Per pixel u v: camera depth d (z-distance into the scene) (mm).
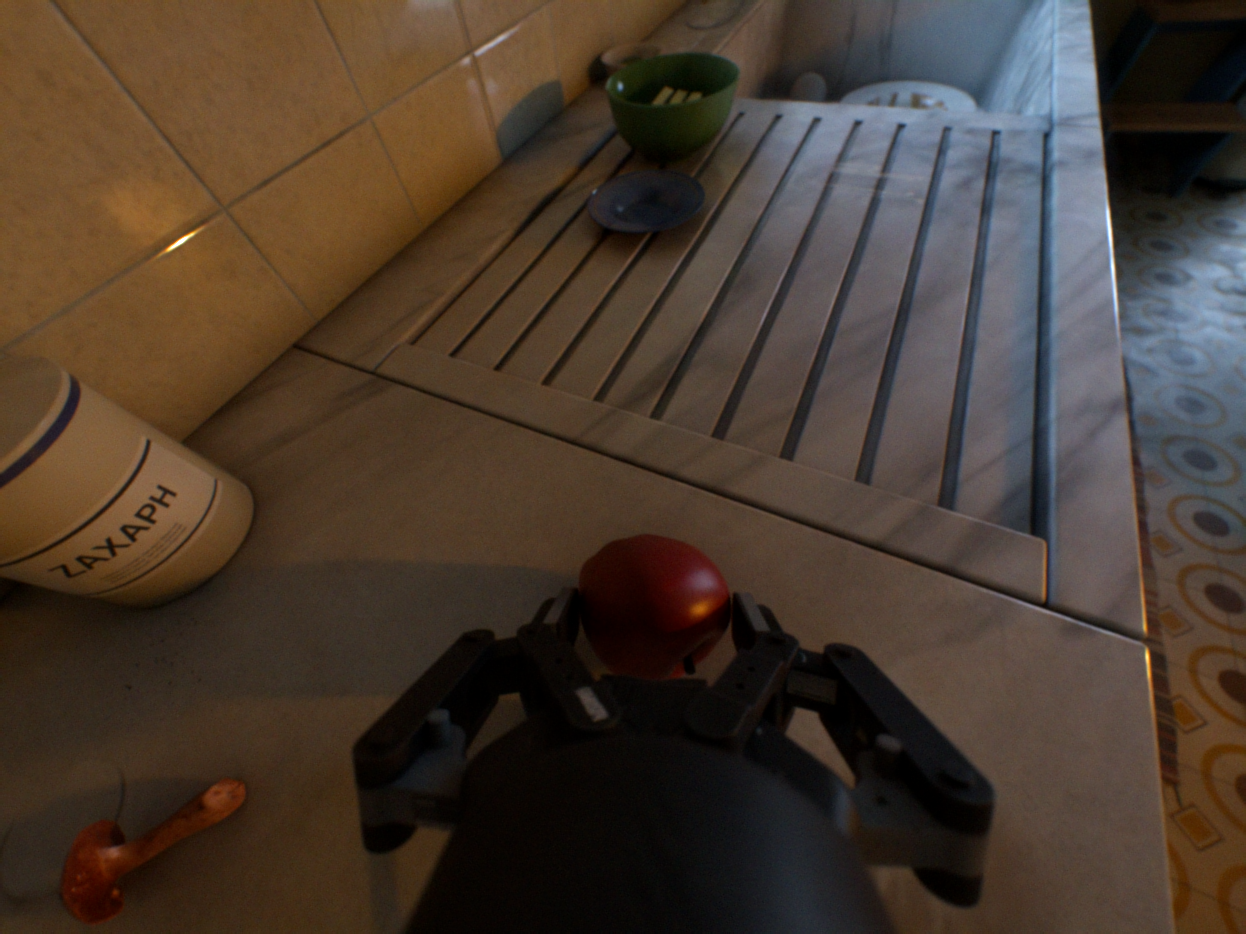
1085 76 487
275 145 322
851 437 282
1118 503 235
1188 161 1659
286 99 319
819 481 260
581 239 432
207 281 313
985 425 276
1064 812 173
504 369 347
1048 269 341
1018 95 617
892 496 250
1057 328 303
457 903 50
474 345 366
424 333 387
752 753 97
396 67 379
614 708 100
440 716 108
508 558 254
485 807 65
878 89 817
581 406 309
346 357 364
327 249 378
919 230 393
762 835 53
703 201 410
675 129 436
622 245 420
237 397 351
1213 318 1377
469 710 140
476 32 435
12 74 219
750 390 310
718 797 57
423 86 406
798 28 840
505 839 55
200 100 280
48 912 190
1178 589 988
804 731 196
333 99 345
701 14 735
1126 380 1285
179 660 242
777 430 290
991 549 229
